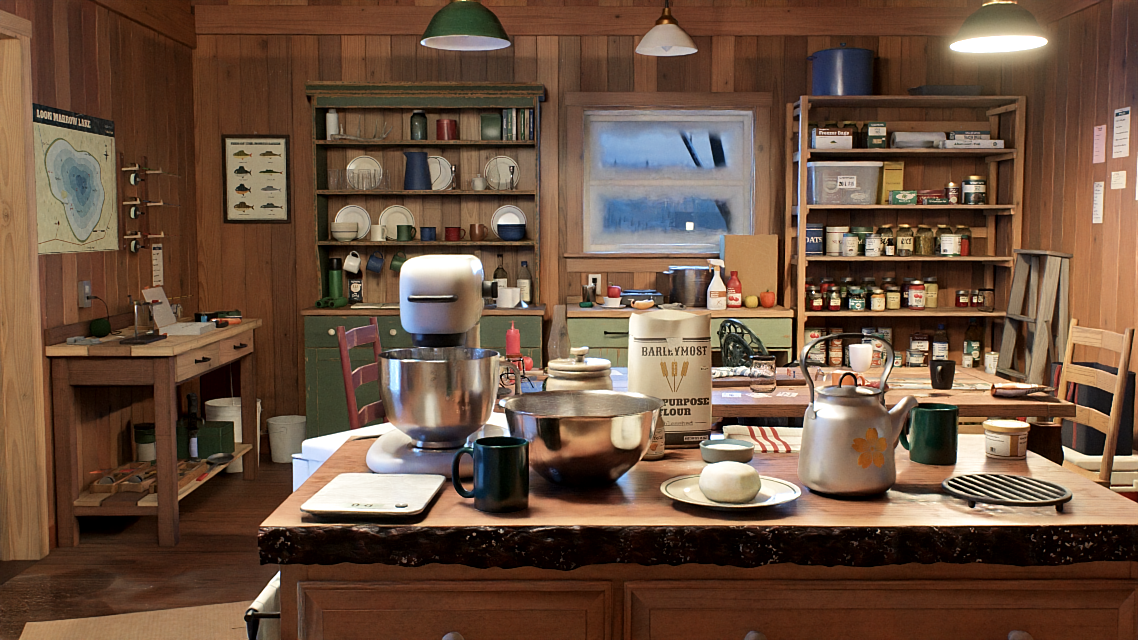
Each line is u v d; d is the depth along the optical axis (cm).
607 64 627.3
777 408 353.7
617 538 148.7
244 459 575.7
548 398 185.1
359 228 630.0
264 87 626.2
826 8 623.4
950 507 158.3
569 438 162.9
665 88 628.6
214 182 630.2
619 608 151.0
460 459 174.9
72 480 455.7
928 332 641.1
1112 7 502.9
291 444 617.5
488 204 631.1
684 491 163.0
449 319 175.3
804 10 623.4
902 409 170.5
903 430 195.6
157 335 475.1
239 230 632.5
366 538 148.0
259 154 628.4
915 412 187.4
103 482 473.7
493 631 149.0
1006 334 582.4
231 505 525.1
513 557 148.9
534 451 166.4
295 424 616.6
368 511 149.5
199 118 627.3
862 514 154.4
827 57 595.8
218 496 542.4
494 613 148.8
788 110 625.8
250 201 630.6
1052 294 543.2
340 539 148.6
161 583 411.1
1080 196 533.6
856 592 149.6
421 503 153.2
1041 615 149.6
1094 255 519.5
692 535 148.3
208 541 465.5
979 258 596.3
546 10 621.9
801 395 372.1
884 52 628.1
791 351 641.2
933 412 185.2
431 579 150.4
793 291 638.4
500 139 609.2
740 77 628.5
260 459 627.5
